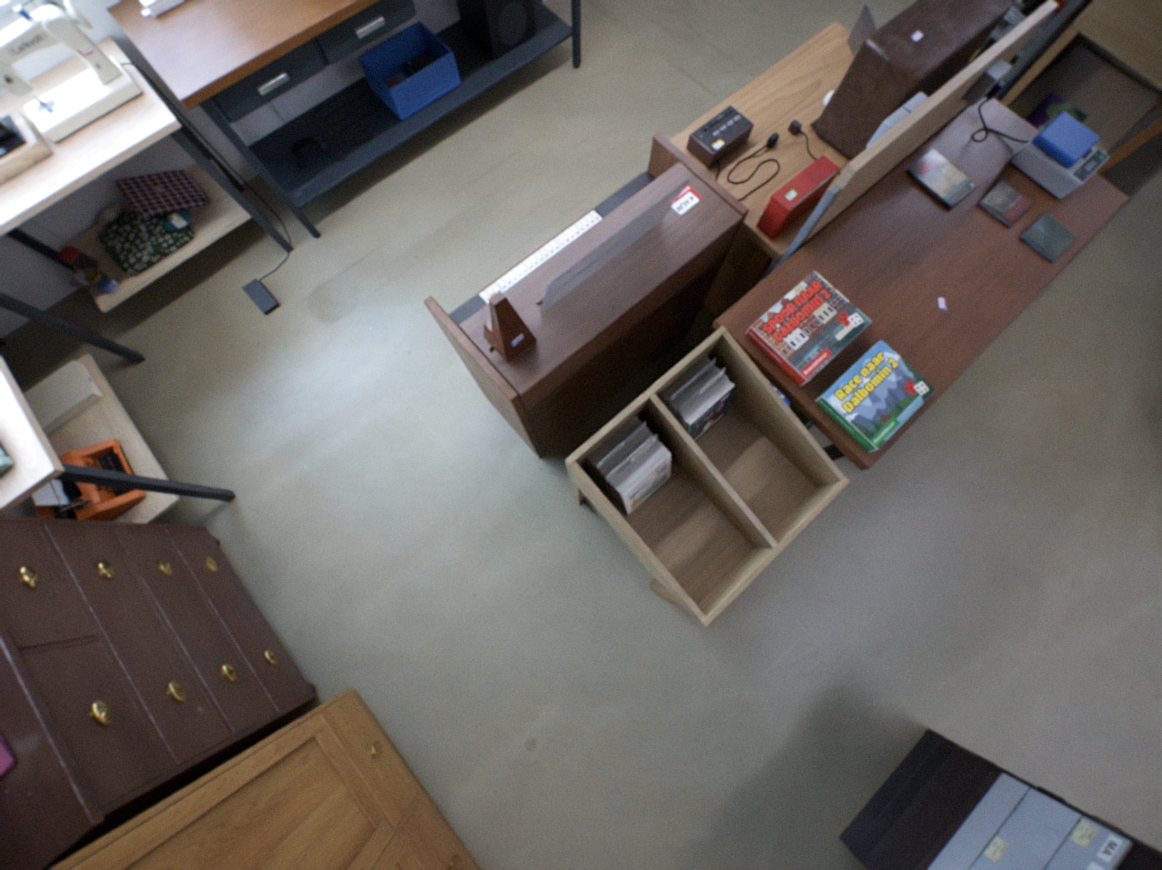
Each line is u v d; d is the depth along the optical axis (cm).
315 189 219.2
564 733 176.3
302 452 204.2
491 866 164.9
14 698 96.1
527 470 202.7
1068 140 132.6
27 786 91.9
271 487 200.1
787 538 117.7
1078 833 115.7
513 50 243.1
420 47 234.7
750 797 171.0
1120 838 108.9
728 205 137.4
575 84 260.4
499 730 176.4
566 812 169.5
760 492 134.7
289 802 118.3
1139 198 243.4
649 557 111.9
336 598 188.4
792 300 124.1
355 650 183.4
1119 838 109.1
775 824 168.8
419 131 230.2
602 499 111.1
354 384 212.6
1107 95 241.7
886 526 197.3
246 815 106.6
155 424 207.1
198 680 135.5
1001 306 129.9
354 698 169.4
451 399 211.0
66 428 183.9
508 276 146.7
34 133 151.7
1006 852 124.2
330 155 224.5
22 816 90.5
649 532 131.6
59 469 127.6
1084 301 226.5
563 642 184.7
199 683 135.0
